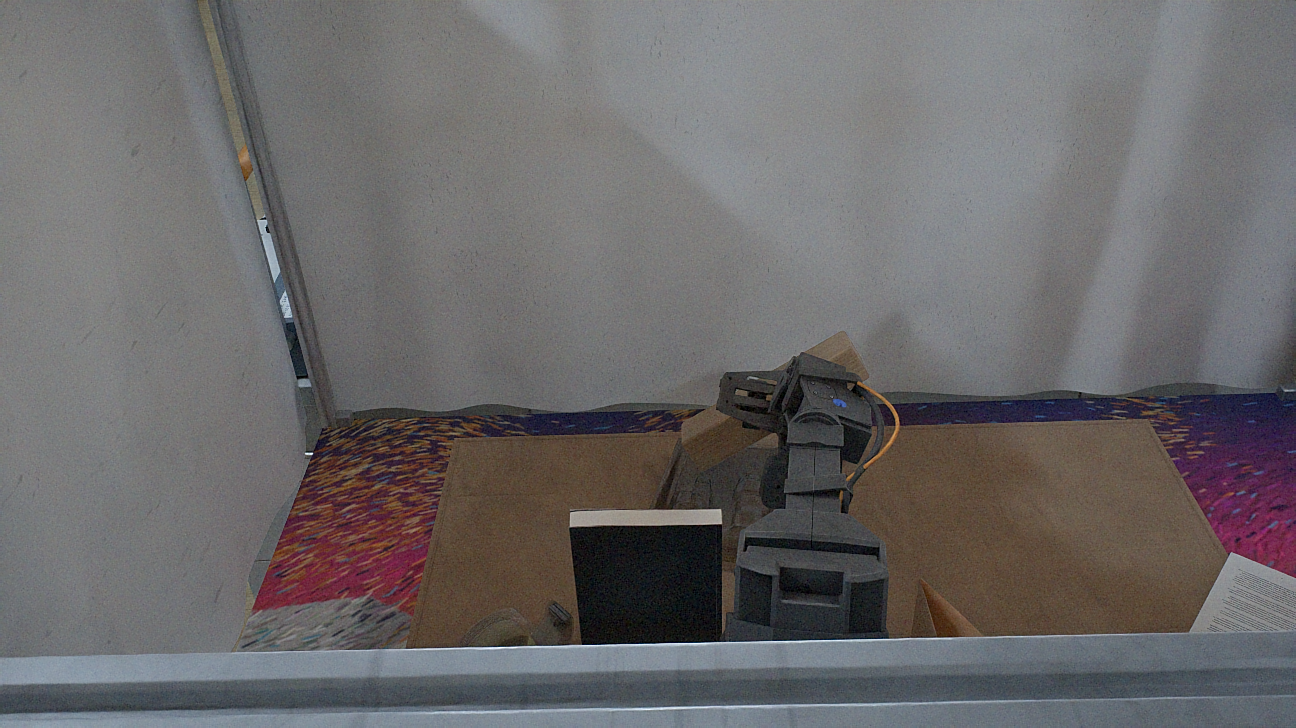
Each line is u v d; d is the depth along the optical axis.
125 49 1.010
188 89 1.135
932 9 1.202
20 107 0.839
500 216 1.343
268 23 1.215
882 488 1.348
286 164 1.310
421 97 1.254
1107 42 1.210
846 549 0.767
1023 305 1.401
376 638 1.191
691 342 1.447
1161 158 1.290
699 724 0.166
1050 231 1.339
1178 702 0.165
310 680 0.176
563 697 0.176
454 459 1.429
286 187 1.325
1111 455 1.379
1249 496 1.309
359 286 1.417
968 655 0.174
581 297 1.400
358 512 1.356
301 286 1.370
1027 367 1.461
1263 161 1.301
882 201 1.335
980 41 1.217
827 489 0.820
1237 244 1.368
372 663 0.178
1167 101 1.253
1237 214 1.343
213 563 1.145
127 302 0.998
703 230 1.351
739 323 1.417
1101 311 1.416
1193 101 1.248
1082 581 1.211
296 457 1.403
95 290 0.936
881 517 1.307
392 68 1.230
